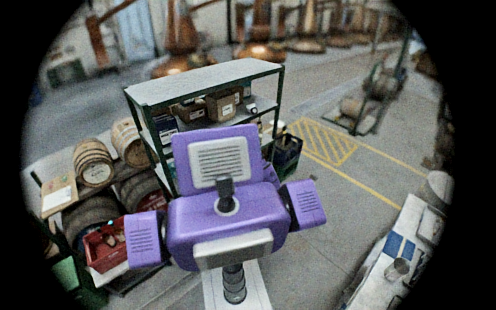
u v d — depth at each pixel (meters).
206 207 0.762
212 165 0.700
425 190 1.648
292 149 2.573
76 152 1.663
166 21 5.788
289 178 2.952
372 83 3.087
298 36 10.514
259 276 1.735
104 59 7.373
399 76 3.072
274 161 2.754
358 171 3.036
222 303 1.474
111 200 1.971
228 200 0.723
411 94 5.884
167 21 5.758
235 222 0.706
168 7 5.548
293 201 0.811
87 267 1.890
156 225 0.719
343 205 2.534
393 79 3.157
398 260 1.044
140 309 1.622
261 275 1.741
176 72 6.059
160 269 1.937
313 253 2.050
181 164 0.703
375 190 2.712
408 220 1.369
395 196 2.604
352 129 3.842
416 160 3.211
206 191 0.728
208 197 0.802
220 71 1.458
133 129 1.801
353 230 2.238
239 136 0.733
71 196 1.631
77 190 1.715
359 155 3.354
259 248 0.721
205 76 1.366
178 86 1.215
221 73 1.415
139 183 1.967
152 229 0.712
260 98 1.883
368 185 2.794
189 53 6.420
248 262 1.741
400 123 4.276
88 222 1.616
